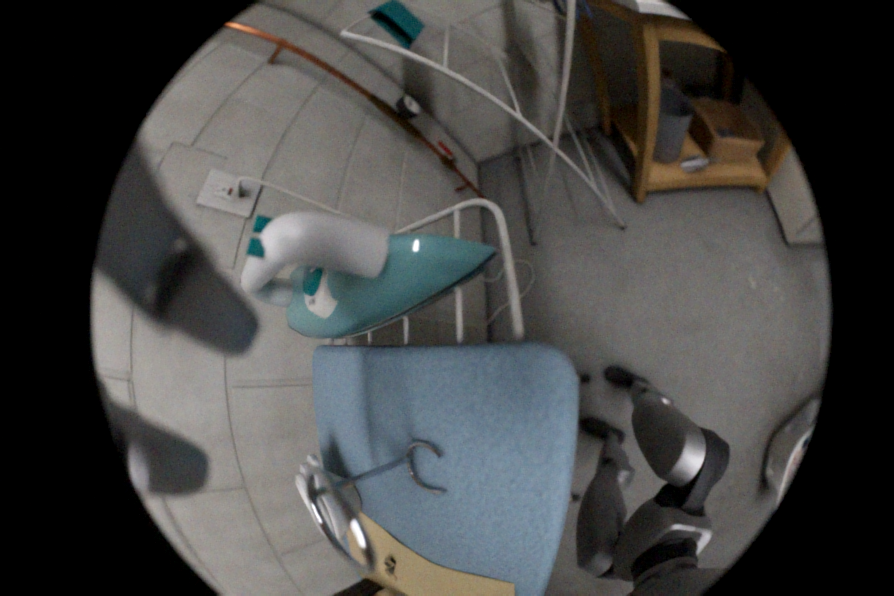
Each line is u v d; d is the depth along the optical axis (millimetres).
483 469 131
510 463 122
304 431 354
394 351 193
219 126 177
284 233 96
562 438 109
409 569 155
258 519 198
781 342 273
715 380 497
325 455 267
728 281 492
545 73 593
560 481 104
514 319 153
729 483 306
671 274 660
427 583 138
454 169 841
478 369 143
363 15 279
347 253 119
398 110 506
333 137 445
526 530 106
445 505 143
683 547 70
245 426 253
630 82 494
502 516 117
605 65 459
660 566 68
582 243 892
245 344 52
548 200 996
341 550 72
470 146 1111
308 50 284
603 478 382
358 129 516
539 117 863
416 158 756
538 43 445
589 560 180
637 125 597
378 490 191
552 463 108
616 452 516
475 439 138
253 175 284
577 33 346
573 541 673
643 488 579
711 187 511
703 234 564
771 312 329
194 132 129
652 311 702
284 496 268
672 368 626
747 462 275
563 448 108
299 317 213
